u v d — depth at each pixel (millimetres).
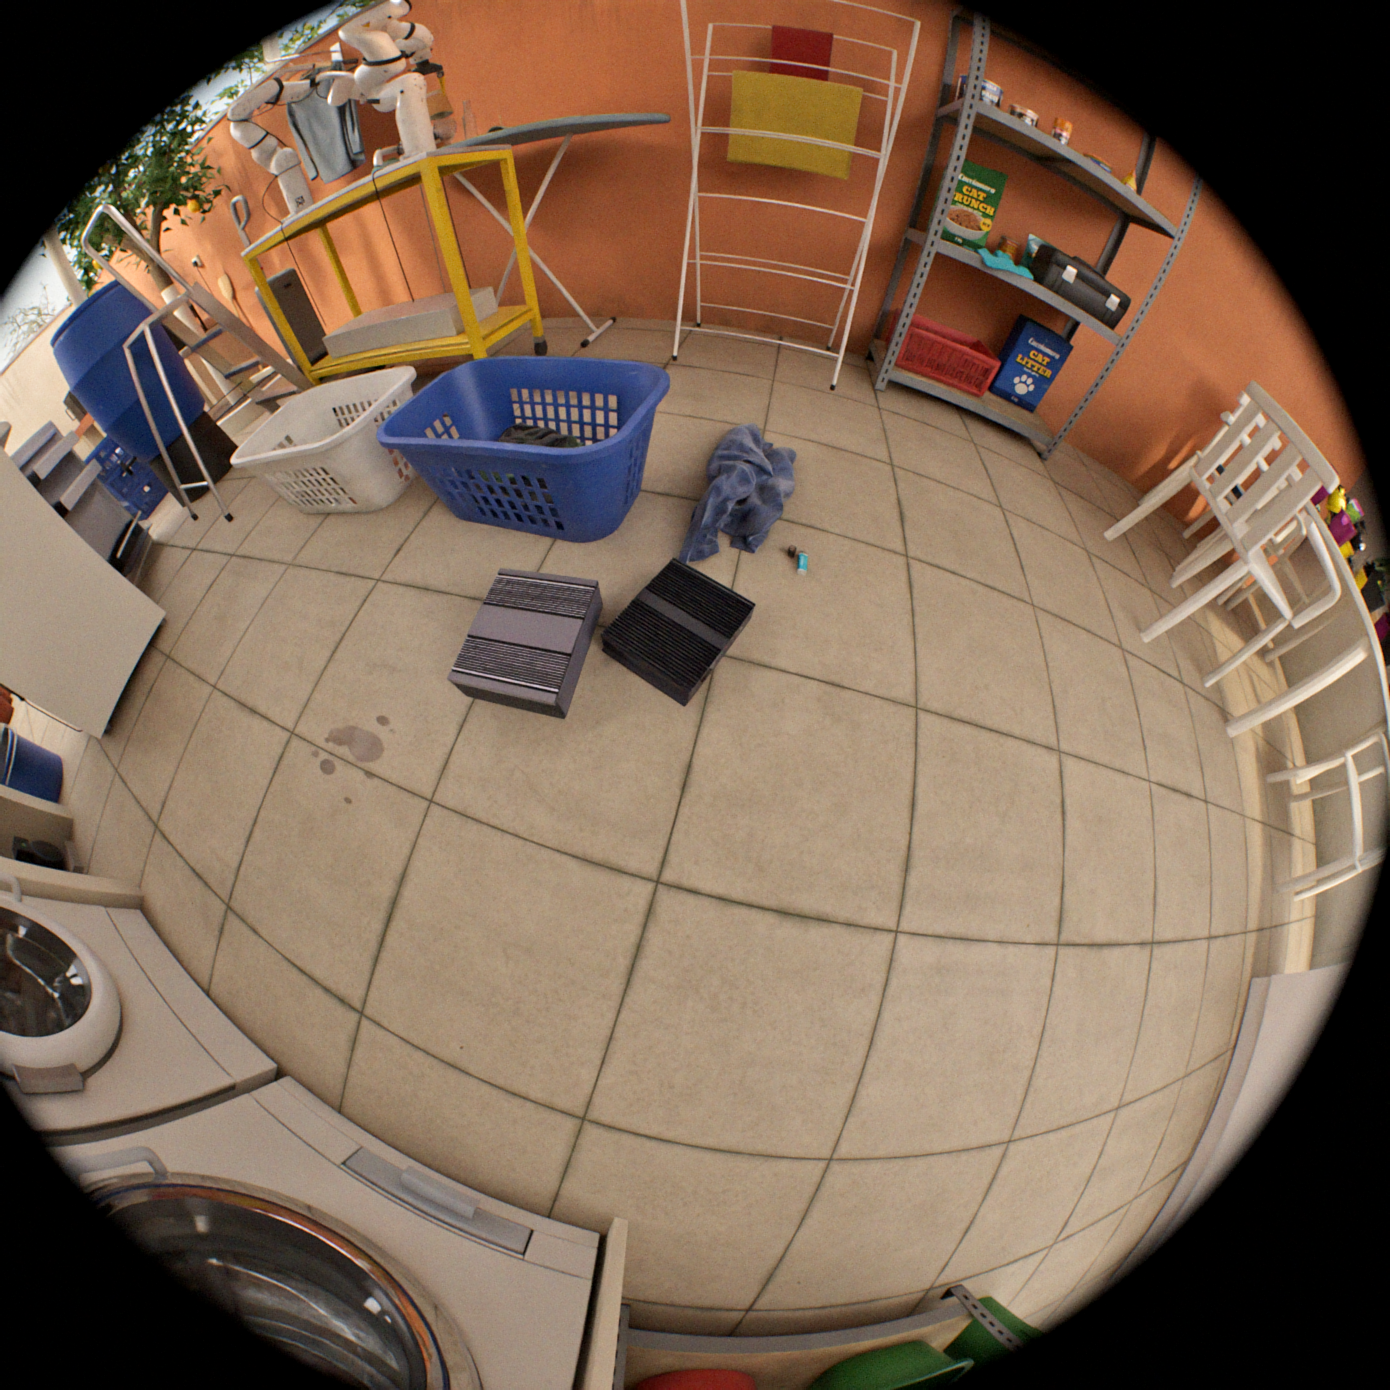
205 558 919
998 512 893
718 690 674
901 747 623
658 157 773
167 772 609
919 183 585
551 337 1381
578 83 488
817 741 633
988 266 600
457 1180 336
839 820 579
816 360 1261
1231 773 513
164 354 632
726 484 744
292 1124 278
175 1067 216
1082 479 1044
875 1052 424
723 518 820
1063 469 1056
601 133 694
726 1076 427
